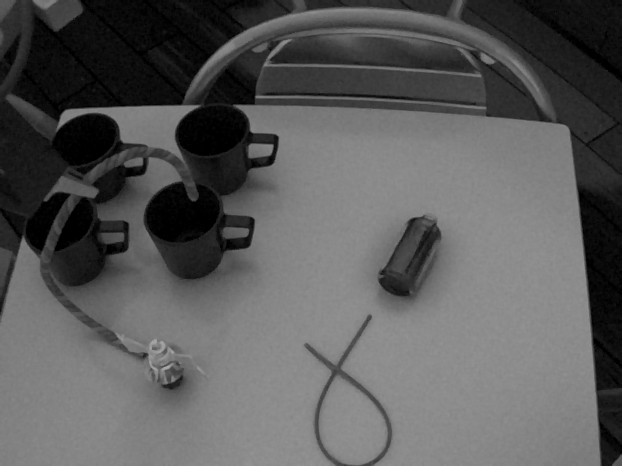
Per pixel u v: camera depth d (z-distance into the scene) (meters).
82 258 0.857
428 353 0.914
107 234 0.938
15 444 0.836
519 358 0.921
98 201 0.946
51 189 0.579
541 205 1.000
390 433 0.873
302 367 0.896
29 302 0.898
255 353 0.897
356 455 0.865
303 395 0.884
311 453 0.862
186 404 0.869
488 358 0.917
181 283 0.921
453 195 0.994
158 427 0.857
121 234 0.940
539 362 0.921
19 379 0.863
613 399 0.964
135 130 0.999
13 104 0.968
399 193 0.989
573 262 0.973
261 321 0.912
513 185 1.008
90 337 0.888
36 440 0.840
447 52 1.284
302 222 0.963
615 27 1.984
